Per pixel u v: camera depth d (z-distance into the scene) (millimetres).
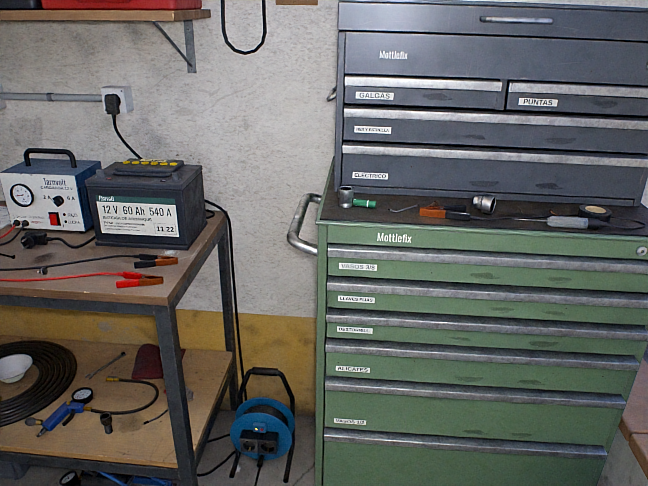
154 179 1272
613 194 1093
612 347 1083
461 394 1142
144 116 1467
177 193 1253
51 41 1398
